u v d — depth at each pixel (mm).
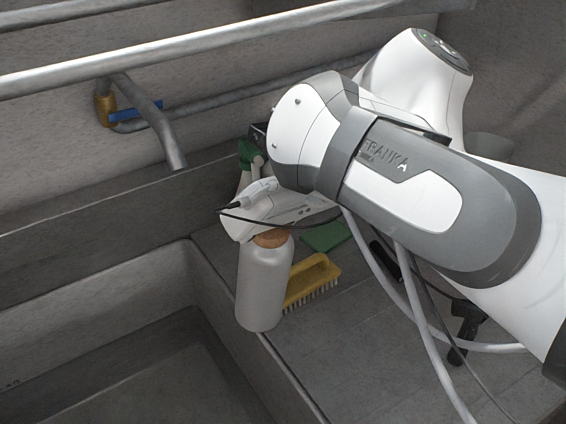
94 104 864
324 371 843
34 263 911
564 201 241
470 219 254
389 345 883
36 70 347
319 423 785
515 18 1048
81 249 950
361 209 318
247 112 1057
